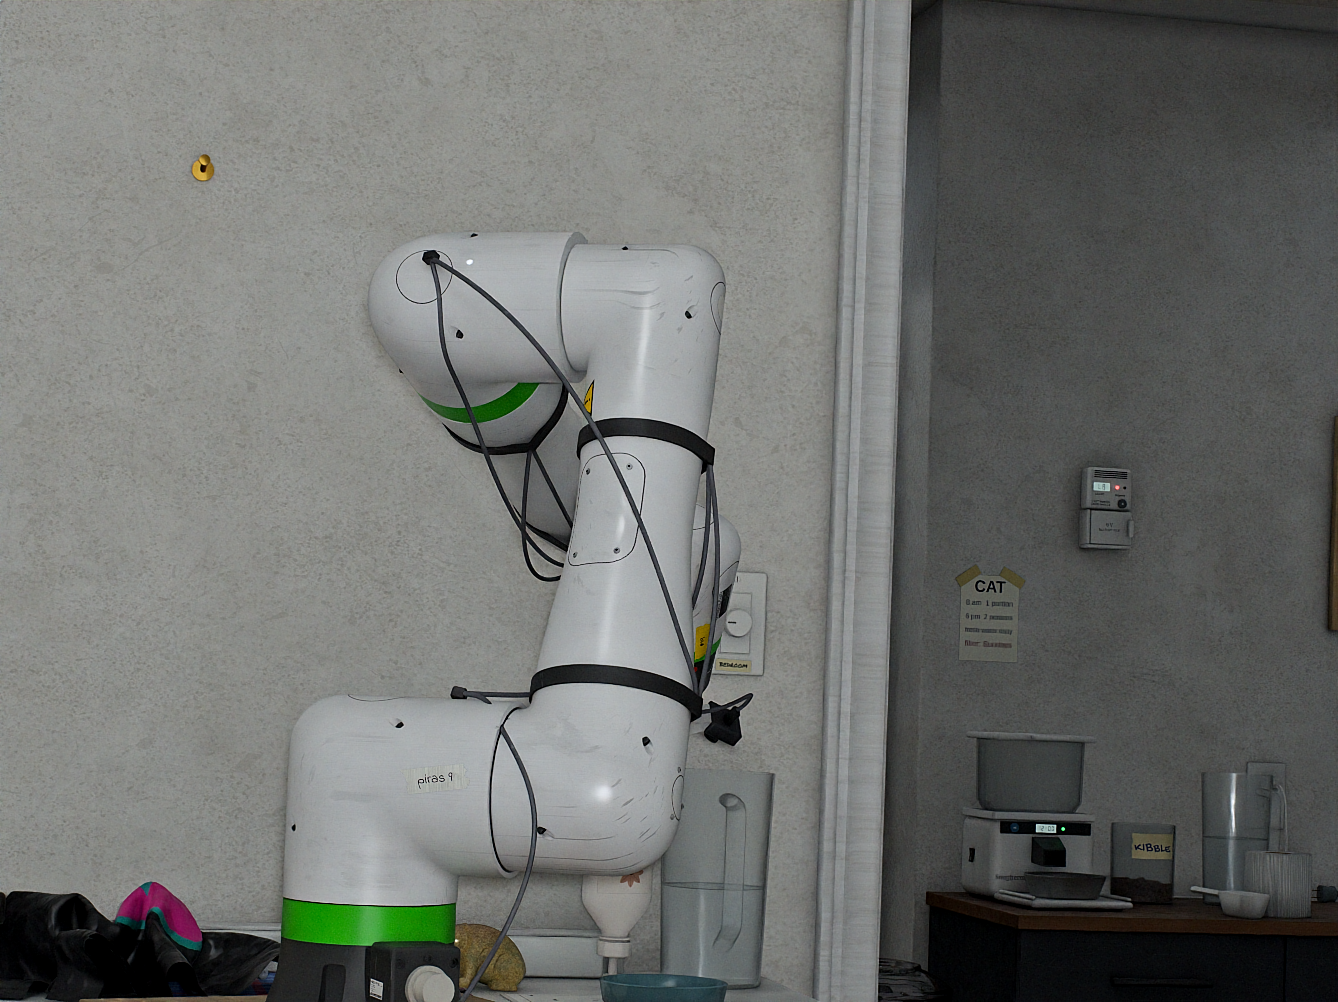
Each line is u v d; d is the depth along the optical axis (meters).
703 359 2.252
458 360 2.301
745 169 3.156
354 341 3.054
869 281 3.166
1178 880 4.932
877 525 3.155
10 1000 2.549
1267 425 5.014
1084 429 4.941
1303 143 5.059
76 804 2.965
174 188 3.022
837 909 3.118
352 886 2.132
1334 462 5.022
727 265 3.146
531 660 3.075
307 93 3.058
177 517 3.003
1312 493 5.025
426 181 3.080
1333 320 5.052
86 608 2.978
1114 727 4.922
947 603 4.871
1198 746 4.953
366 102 3.071
